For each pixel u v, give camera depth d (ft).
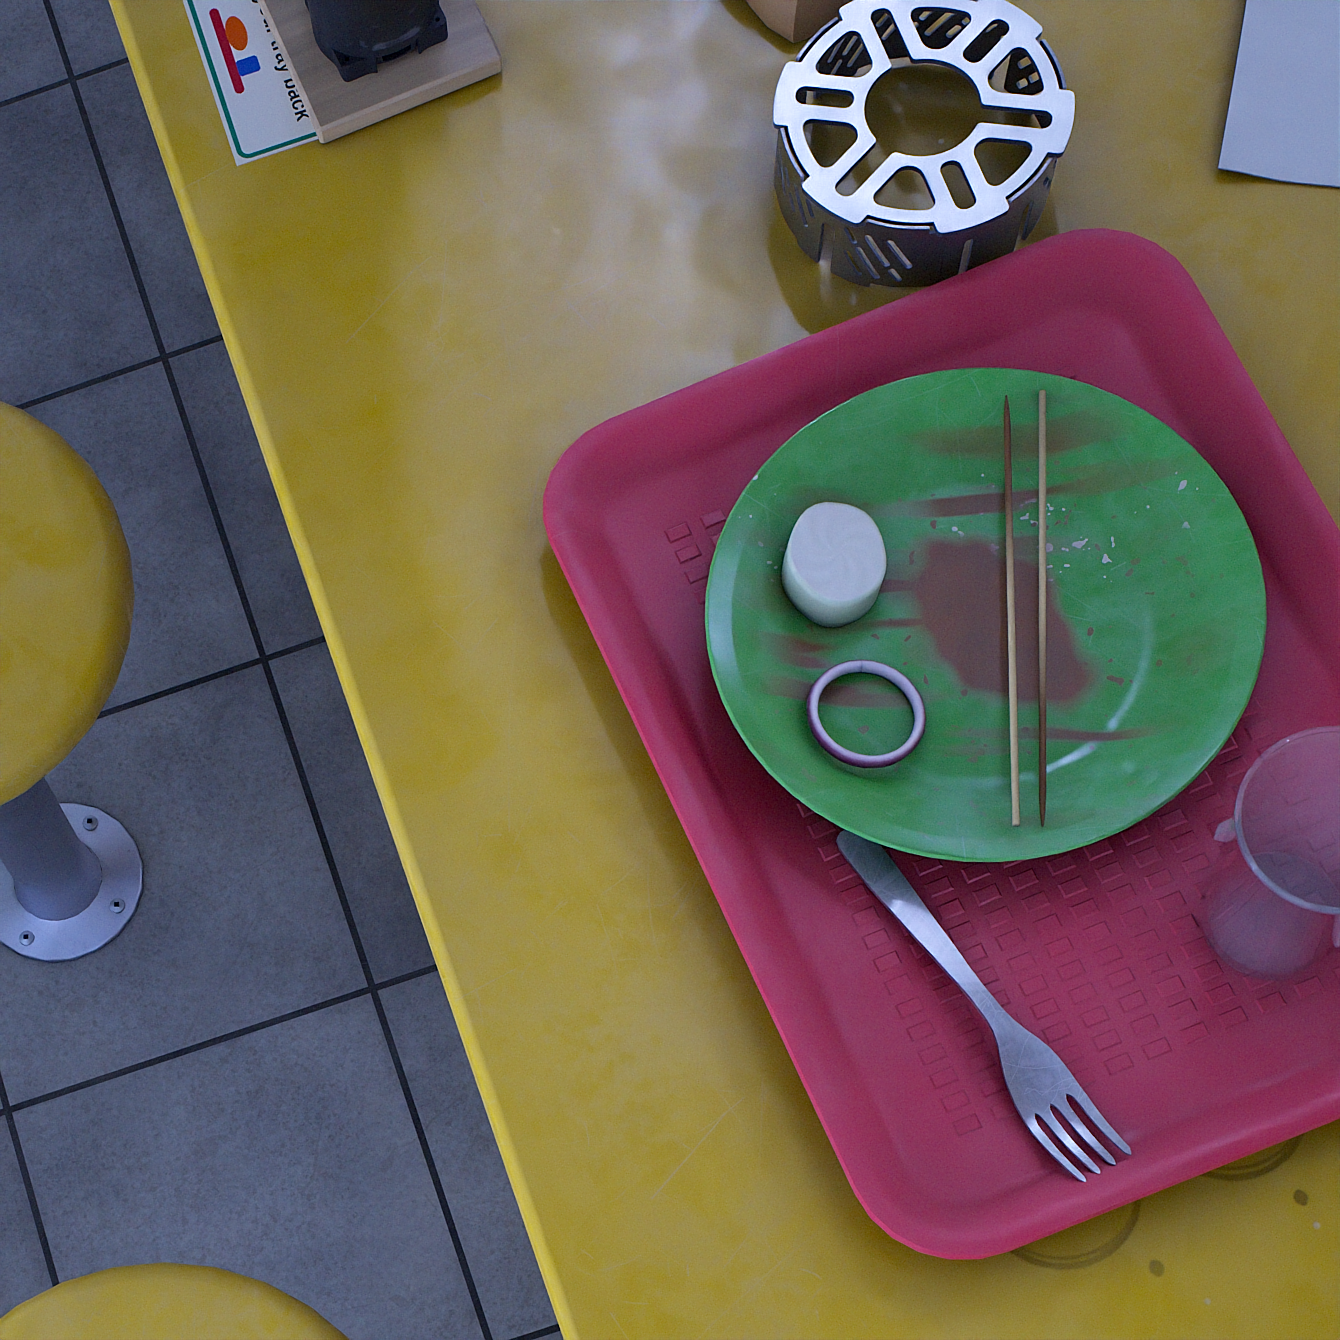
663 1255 3.124
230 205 3.617
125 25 3.731
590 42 3.608
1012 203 3.297
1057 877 3.165
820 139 3.515
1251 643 3.130
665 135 3.551
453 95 3.616
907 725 3.223
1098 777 3.146
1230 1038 3.081
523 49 3.621
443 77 3.581
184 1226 5.803
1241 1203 3.045
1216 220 3.399
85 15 6.745
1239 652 3.134
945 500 3.299
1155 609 3.216
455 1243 5.706
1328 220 3.377
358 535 3.448
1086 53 3.494
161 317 6.462
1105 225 3.420
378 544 3.440
